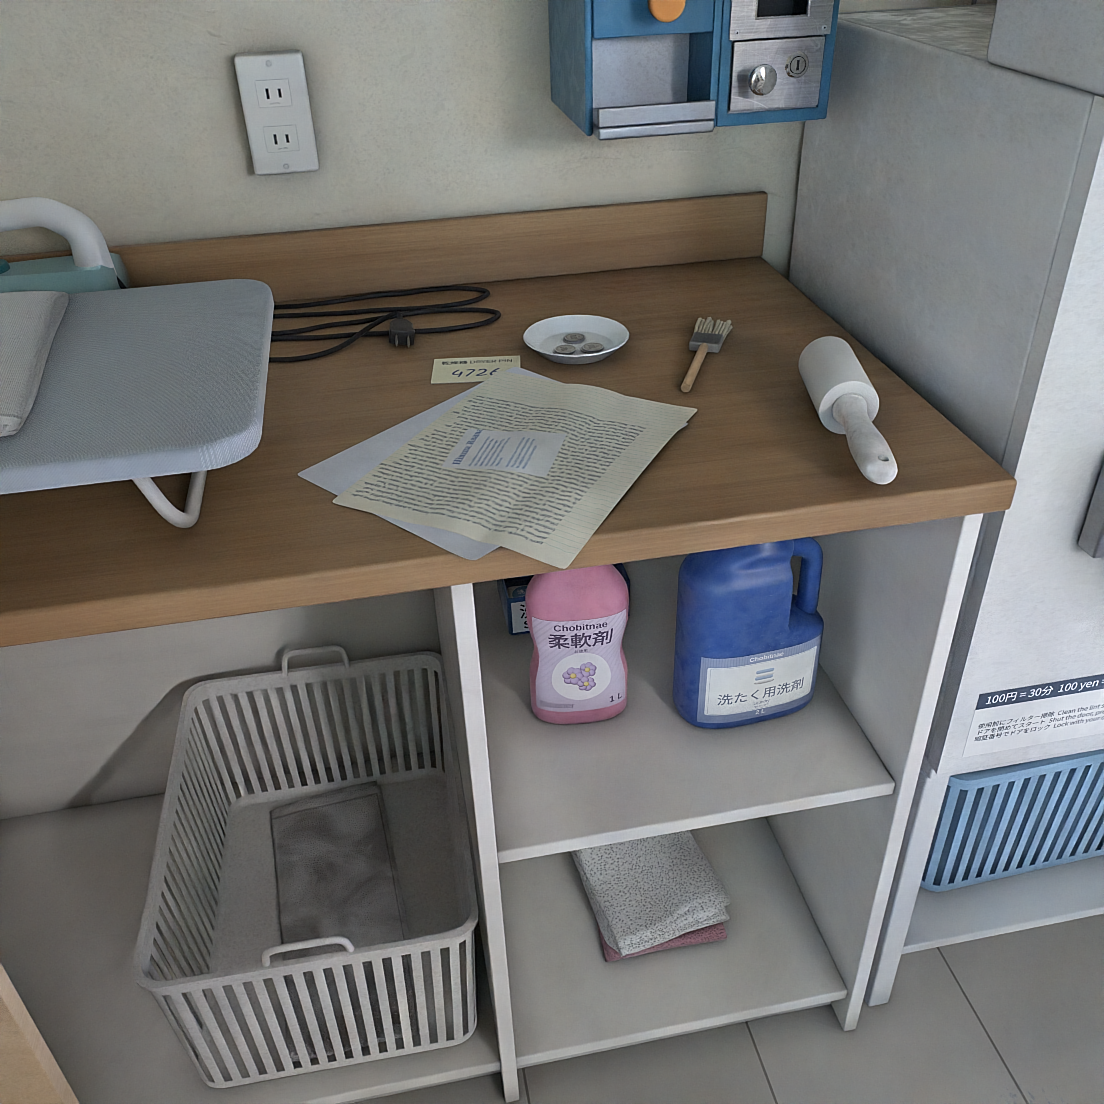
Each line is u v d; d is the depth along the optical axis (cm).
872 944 122.5
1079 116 74.2
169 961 117.5
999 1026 132.8
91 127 109.1
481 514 80.0
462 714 93.2
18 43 103.7
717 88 101.0
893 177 101.0
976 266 89.2
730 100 101.9
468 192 120.5
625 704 117.5
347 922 137.6
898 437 89.4
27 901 144.0
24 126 107.9
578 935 136.9
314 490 84.7
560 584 105.9
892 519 82.5
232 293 96.7
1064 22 74.3
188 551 77.7
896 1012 134.8
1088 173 74.0
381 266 121.7
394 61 111.3
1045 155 78.4
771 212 129.0
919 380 101.2
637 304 117.8
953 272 92.8
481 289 122.2
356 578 75.7
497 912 105.3
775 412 94.1
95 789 157.2
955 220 91.4
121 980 133.3
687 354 105.6
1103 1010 134.2
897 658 103.8
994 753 108.3
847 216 111.7
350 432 93.2
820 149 116.0
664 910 135.9
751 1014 127.9
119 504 83.8
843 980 130.3
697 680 111.2
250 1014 112.5
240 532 79.7
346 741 155.2
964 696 102.3
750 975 131.3
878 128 102.6
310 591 75.5
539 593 106.9
